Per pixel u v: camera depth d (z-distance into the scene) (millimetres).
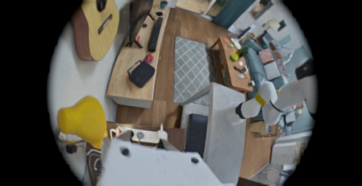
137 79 700
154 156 52
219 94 740
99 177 285
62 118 81
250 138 1697
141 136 408
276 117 356
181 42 1757
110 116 834
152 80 833
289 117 2620
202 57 1815
